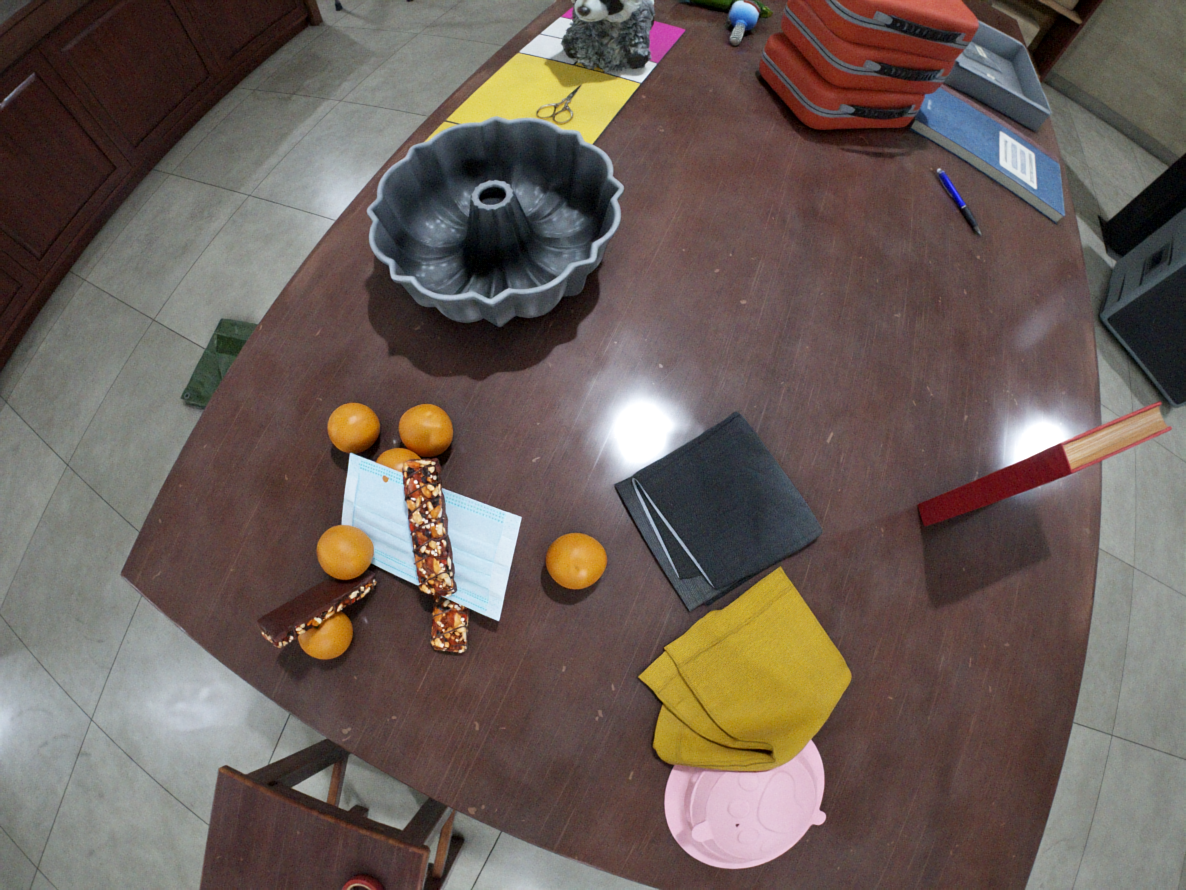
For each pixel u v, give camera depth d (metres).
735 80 0.730
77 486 1.262
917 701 0.424
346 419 0.461
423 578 0.422
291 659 0.431
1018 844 0.359
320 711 0.415
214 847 0.486
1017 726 0.407
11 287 1.314
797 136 0.684
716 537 0.472
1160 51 1.686
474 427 0.515
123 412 1.355
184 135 1.833
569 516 0.487
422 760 0.405
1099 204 1.875
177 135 1.798
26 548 1.178
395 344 0.545
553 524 0.484
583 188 0.574
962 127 0.704
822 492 0.499
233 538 0.468
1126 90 1.988
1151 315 1.341
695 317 0.563
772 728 0.395
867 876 0.362
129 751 1.005
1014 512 0.492
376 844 0.511
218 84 1.823
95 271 1.561
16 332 1.421
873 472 0.507
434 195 0.586
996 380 0.551
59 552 1.184
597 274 0.579
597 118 0.677
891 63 0.569
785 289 0.581
